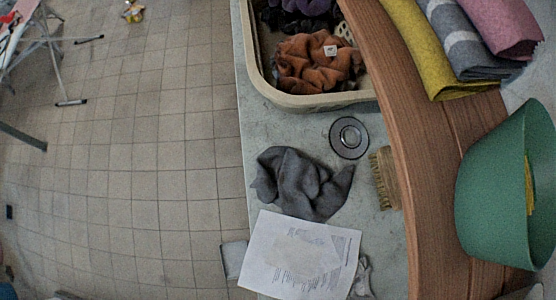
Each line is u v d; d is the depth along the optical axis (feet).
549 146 0.287
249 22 1.637
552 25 0.293
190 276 3.591
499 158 0.346
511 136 0.321
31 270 2.970
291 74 1.743
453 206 0.504
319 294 1.240
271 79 2.170
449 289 0.365
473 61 0.435
